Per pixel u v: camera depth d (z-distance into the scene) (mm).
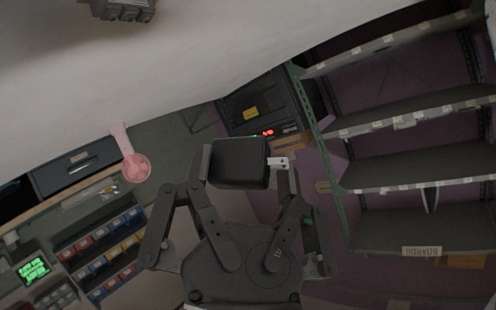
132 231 1313
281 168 175
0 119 179
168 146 1726
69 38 153
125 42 225
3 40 91
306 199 1748
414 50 764
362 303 1813
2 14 69
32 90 186
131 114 579
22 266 742
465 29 510
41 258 837
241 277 115
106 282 1063
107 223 1145
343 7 352
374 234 1106
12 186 729
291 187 164
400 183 778
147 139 1601
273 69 930
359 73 1036
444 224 830
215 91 831
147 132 1607
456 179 576
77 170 757
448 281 1055
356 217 1482
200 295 104
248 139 172
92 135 555
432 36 584
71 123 375
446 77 707
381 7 381
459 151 705
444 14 556
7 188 706
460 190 858
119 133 595
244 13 283
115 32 193
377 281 1570
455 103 487
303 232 164
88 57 208
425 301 1256
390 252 921
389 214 1191
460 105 475
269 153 185
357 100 1122
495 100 367
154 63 334
